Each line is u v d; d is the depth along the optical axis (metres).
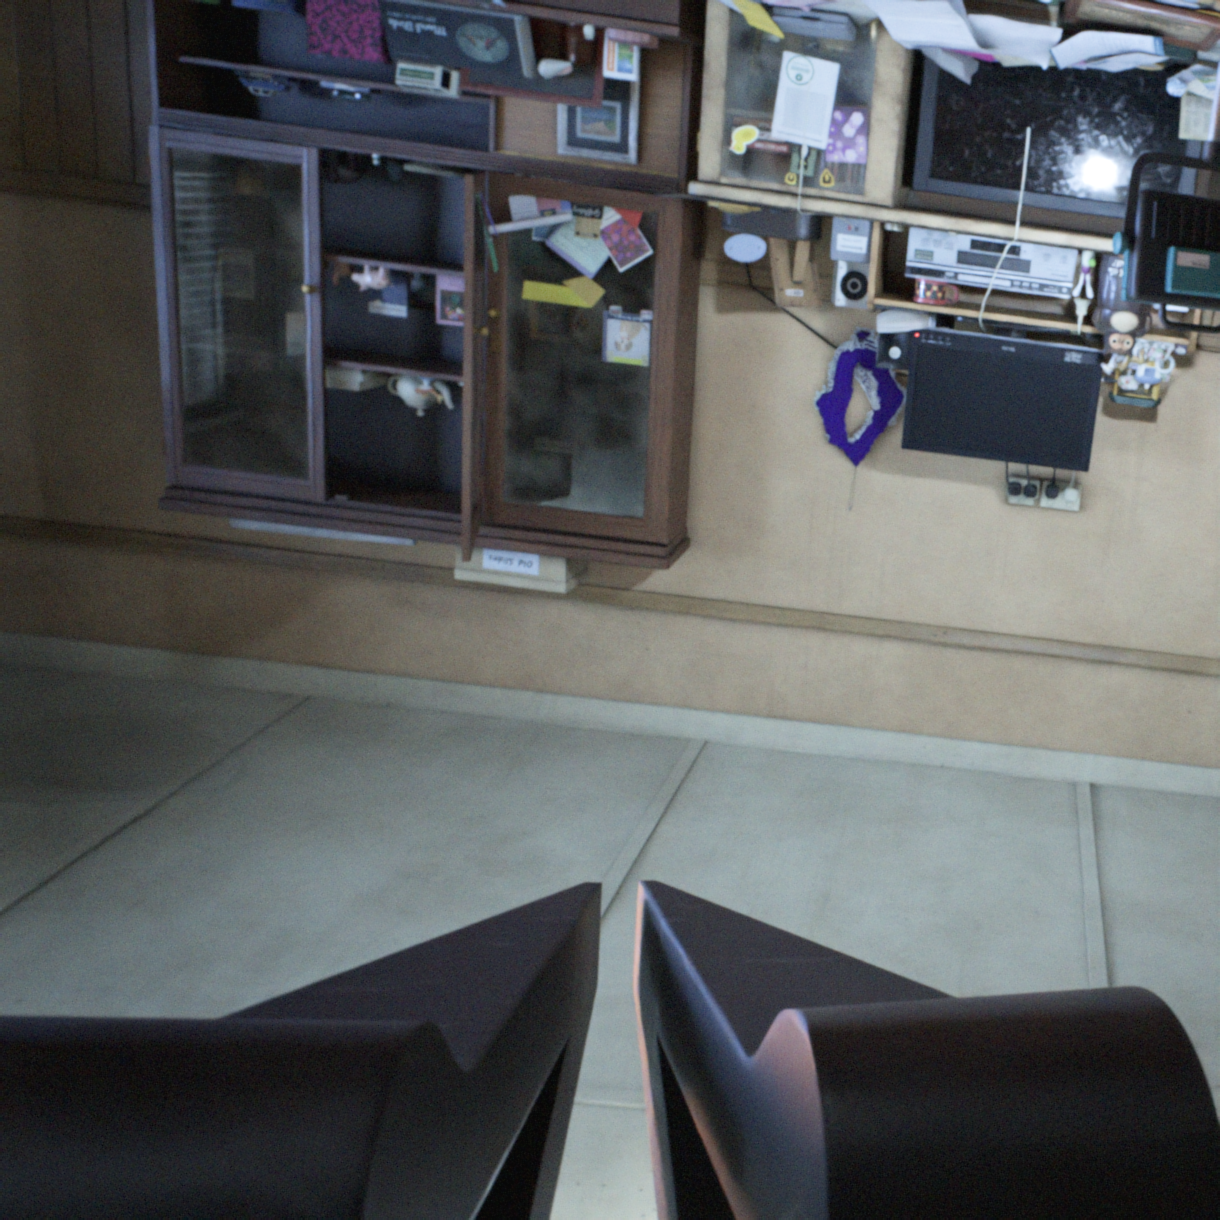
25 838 3.418
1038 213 4.114
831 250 3.813
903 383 4.277
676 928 0.115
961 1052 0.070
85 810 3.583
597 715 4.523
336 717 4.317
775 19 3.326
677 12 3.562
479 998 0.093
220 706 4.282
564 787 4.067
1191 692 4.591
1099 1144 0.069
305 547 4.369
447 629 4.458
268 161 4.015
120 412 4.235
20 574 4.368
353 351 4.139
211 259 4.074
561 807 3.945
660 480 4.050
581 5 3.551
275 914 3.247
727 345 4.230
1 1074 0.059
